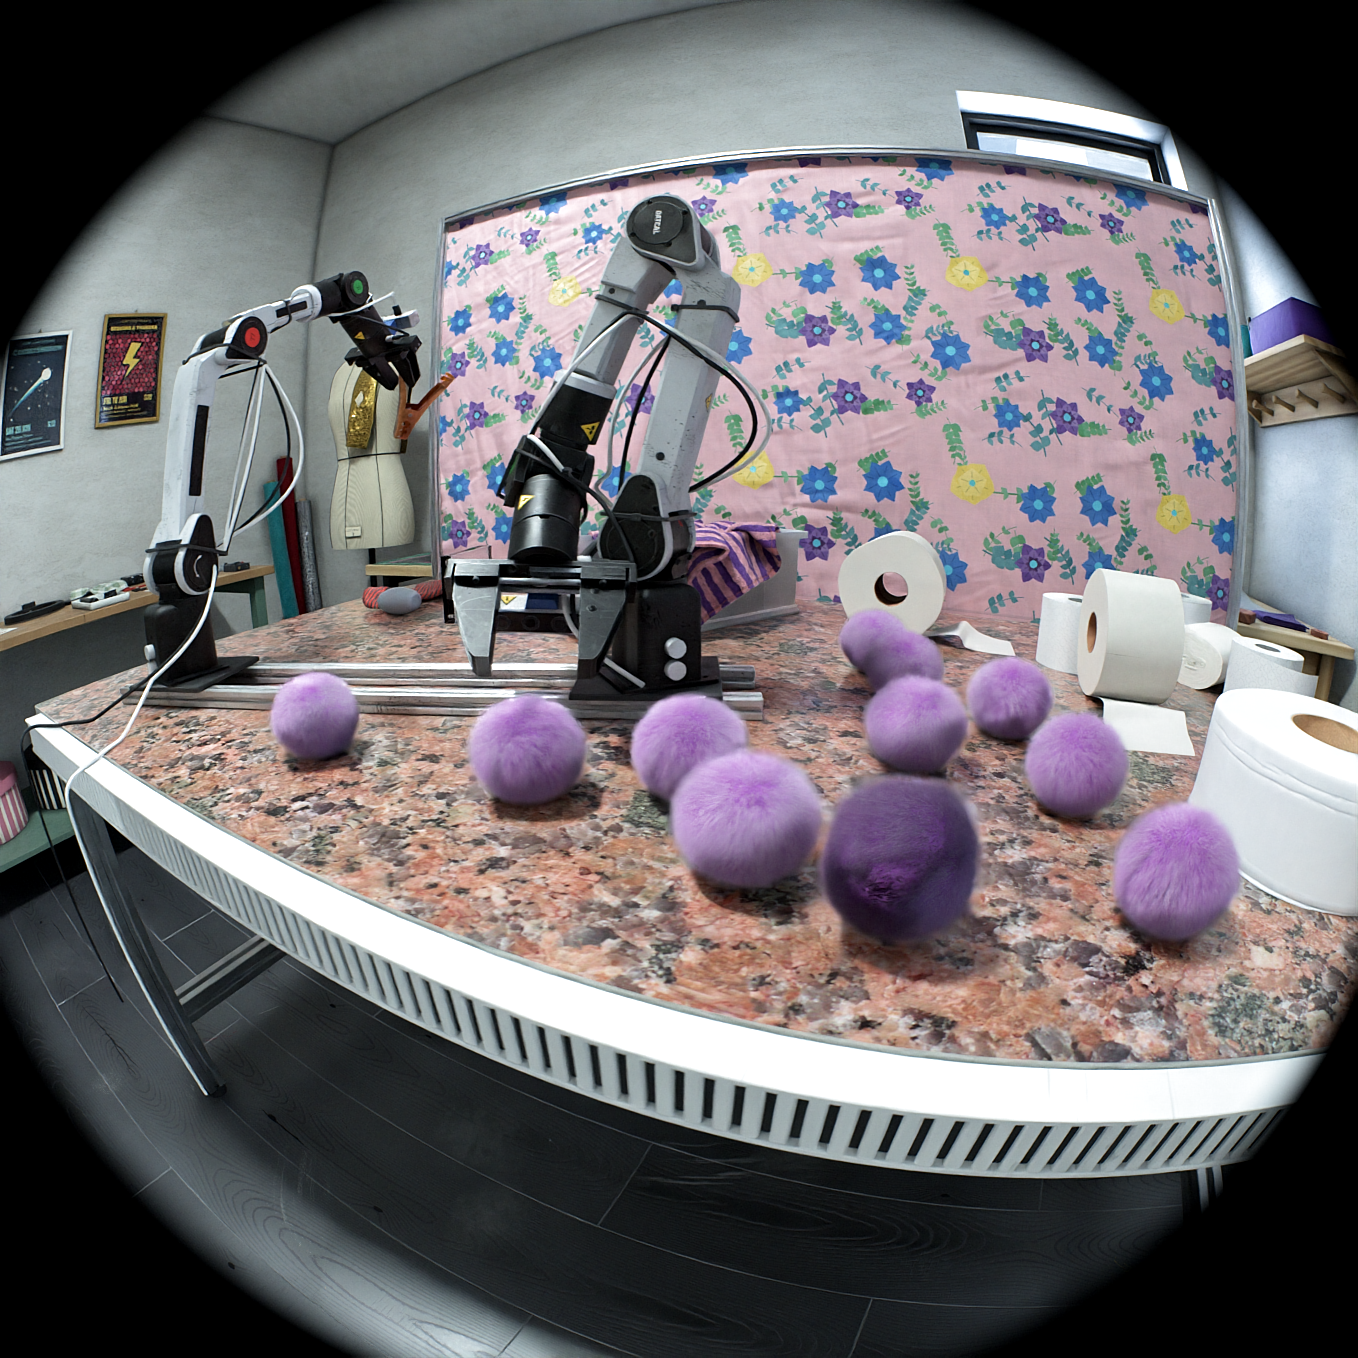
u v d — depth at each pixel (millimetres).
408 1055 1038
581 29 1544
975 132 1430
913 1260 623
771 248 996
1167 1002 219
